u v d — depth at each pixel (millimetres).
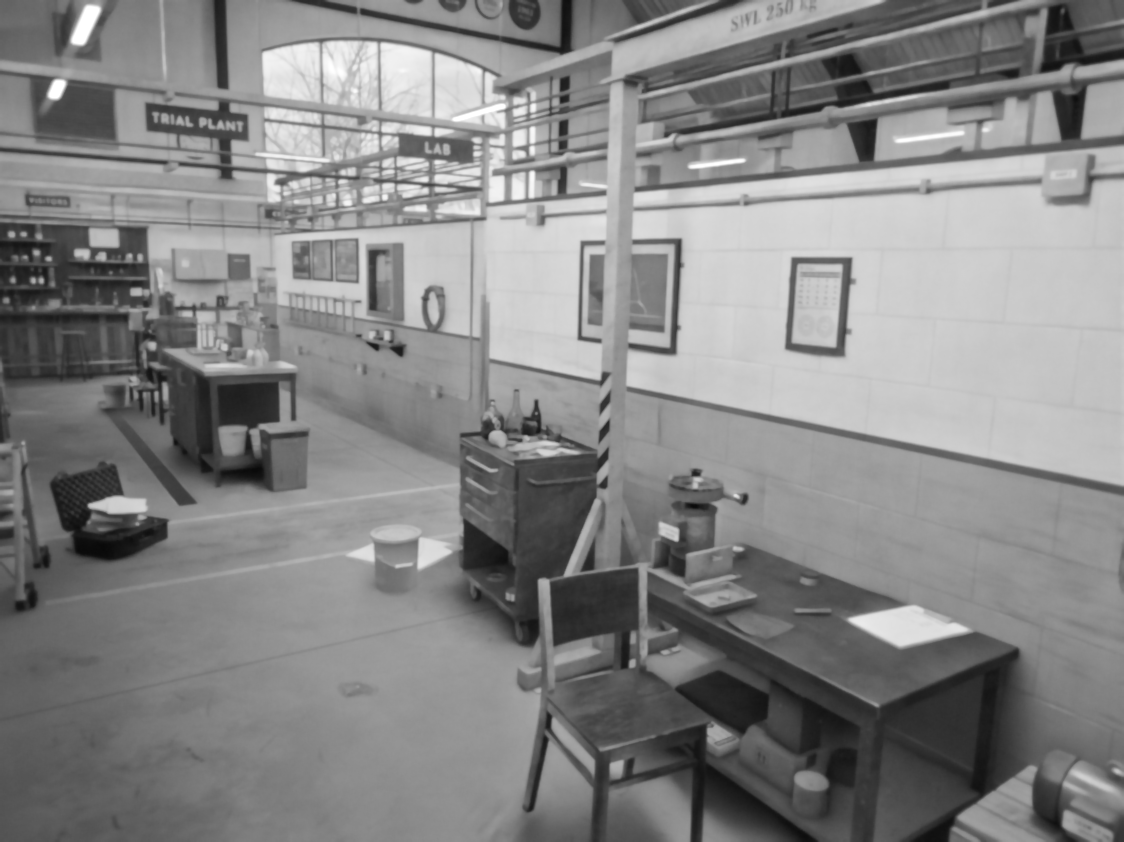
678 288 3773
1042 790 2053
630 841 2570
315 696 3386
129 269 14528
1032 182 2484
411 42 16847
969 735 2782
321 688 3451
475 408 6967
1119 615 2376
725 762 2752
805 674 2372
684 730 2372
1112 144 2295
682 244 3745
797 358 3258
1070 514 2465
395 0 16349
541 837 2579
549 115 4670
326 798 2741
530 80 4751
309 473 6991
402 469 7208
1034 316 2508
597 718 2406
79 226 14021
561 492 3839
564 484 3743
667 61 3012
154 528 5094
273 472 6343
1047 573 2533
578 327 4412
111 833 2549
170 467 7077
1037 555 2553
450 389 7323
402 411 8227
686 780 2887
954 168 2678
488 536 4433
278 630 3987
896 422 2920
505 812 2693
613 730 2345
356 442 8260
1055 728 2548
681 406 3831
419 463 7444
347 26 15926
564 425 4634
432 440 7706
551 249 4610
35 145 13528
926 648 2522
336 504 6106
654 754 3038
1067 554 2481
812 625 2668
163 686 3436
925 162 2750
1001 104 2629
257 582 4579
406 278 7913
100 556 4873
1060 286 2441
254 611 4197
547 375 4738
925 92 2868
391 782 2835
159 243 14738
